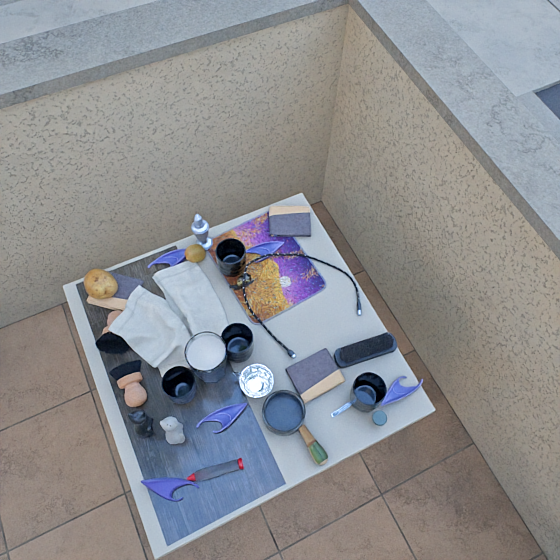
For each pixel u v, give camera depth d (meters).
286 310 1.372
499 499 1.880
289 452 1.209
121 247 2.050
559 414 1.422
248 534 1.804
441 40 1.440
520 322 1.422
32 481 1.860
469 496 1.881
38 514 1.812
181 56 1.465
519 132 1.294
